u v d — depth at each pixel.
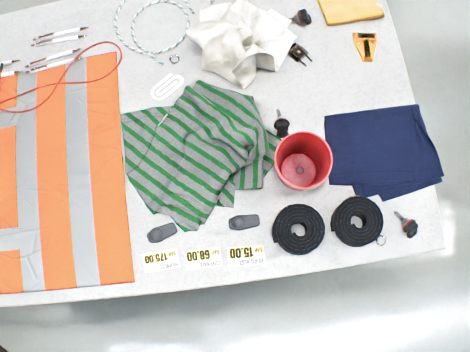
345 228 0.916
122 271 0.927
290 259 0.941
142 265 0.935
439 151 1.805
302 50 1.022
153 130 0.983
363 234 0.916
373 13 1.040
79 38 1.037
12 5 1.939
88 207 0.953
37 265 0.927
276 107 1.007
